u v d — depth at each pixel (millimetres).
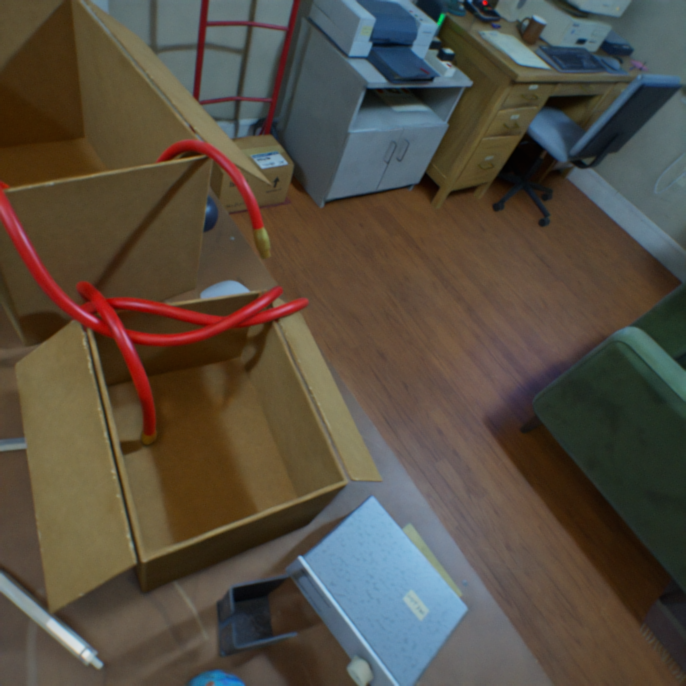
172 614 421
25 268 443
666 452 1349
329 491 402
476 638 491
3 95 627
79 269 486
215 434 529
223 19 1810
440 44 2067
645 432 1380
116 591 418
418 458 1602
